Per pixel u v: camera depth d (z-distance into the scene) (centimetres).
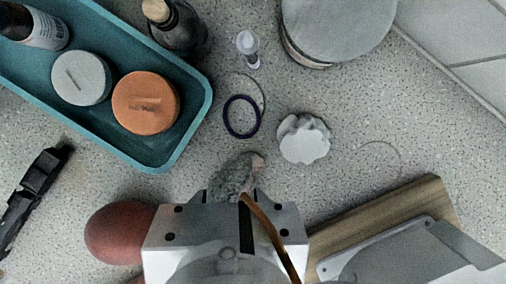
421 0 21.6
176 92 24.9
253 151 28.6
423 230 25.9
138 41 26.1
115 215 24.4
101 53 27.0
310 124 24.8
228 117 28.2
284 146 25.3
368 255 26.2
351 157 28.7
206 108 25.9
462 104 28.2
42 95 26.5
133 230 24.2
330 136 28.5
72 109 27.0
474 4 18.5
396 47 27.5
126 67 27.1
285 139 24.8
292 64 27.6
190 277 13.2
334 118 28.3
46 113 28.0
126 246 23.8
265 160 28.7
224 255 13.1
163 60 26.5
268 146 28.5
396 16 25.7
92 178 28.8
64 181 28.8
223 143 28.5
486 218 29.6
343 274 27.2
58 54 27.0
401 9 24.3
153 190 29.0
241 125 28.3
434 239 24.2
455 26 21.5
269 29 27.2
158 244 16.0
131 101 24.1
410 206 27.6
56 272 30.0
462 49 23.4
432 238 24.4
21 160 28.6
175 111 24.4
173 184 29.0
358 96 28.0
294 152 25.5
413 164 28.9
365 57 27.6
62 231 29.5
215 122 28.2
